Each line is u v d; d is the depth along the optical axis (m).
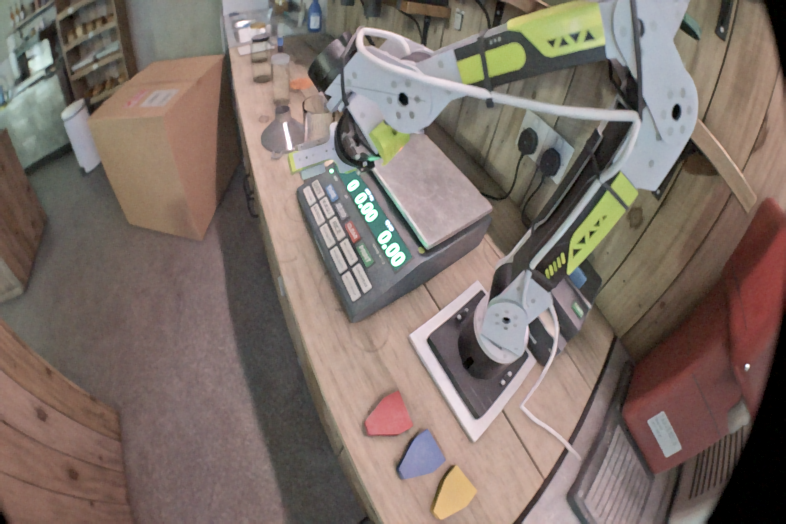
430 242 0.404
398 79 0.220
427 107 0.217
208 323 1.211
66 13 1.357
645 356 0.295
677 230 0.237
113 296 1.146
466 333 0.349
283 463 0.850
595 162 0.161
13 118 1.172
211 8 2.759
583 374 0.336
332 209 0.502
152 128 1.073
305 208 0.523
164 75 1.383
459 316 0.395
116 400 0.790
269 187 0.596
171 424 0.831
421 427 0.309
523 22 0.143
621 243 0.367
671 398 0.145
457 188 0.496
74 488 0.261
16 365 0.242
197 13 2.689
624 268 0.362
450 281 0.477
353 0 0.758
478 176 0.704
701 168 0.176
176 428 0.827
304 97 0.910
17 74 1.158
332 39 1.435
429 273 0.449
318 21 1.497
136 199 1.367
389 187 0.478
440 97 0.212
